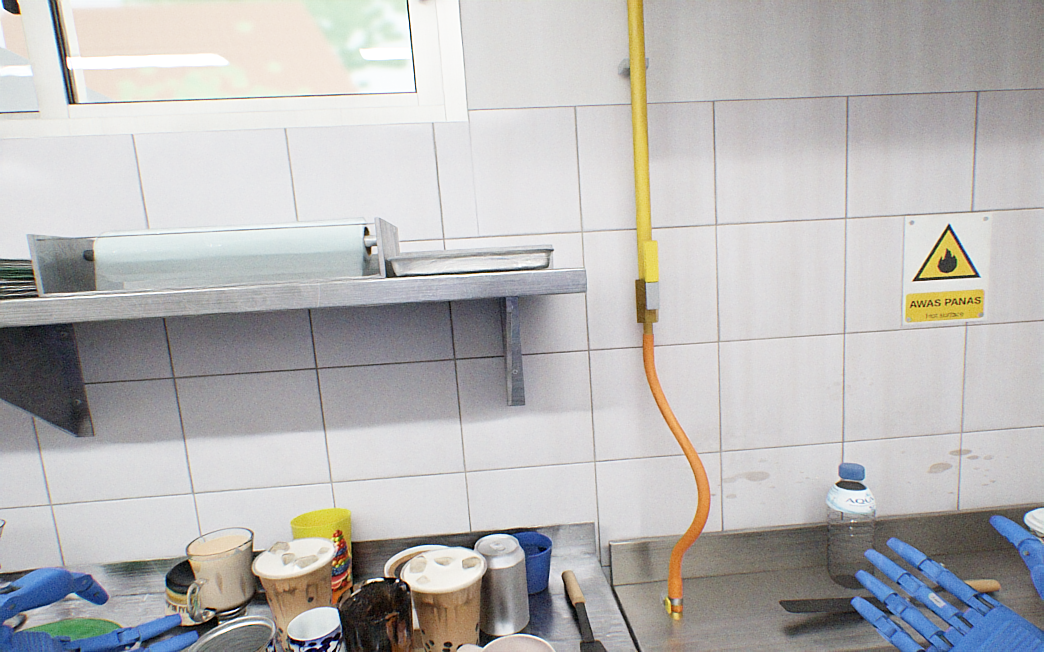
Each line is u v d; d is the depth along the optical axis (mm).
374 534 878
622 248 842
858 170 852
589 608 743
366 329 831
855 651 719
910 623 420
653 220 840
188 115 788
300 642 590
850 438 915
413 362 845
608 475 893
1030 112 859
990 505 952
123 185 778
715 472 906
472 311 839
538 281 580
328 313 824
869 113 841
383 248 626
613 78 810
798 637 744
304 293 565
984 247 882
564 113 808
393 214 811
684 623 785
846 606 784
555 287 583
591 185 826
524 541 832
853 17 823
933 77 844
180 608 728
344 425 850
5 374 706
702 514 734
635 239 842
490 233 825
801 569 903
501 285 578
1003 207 878
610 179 826
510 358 722
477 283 576
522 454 877
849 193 856
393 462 864
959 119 852
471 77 795
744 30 814
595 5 794
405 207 810
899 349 899
